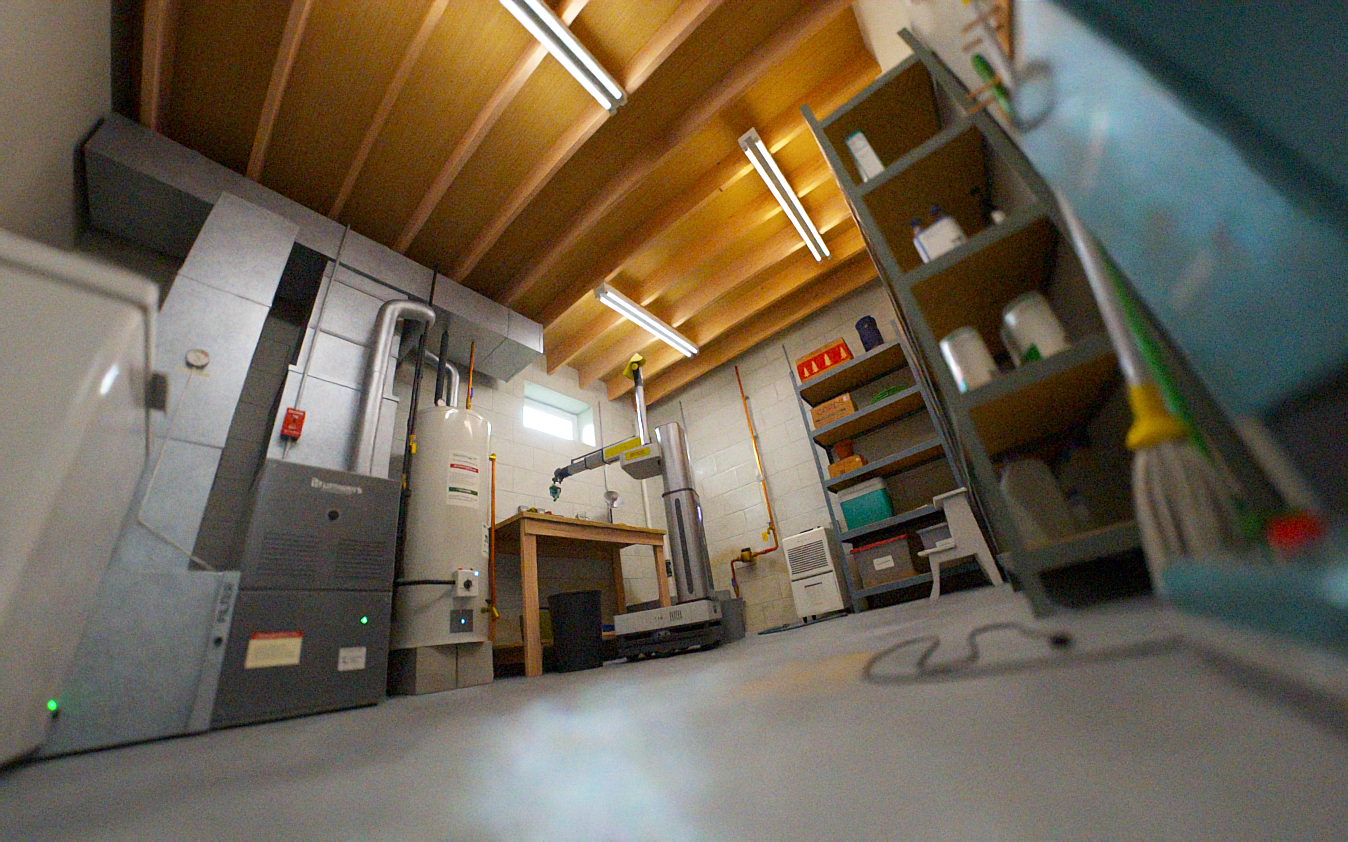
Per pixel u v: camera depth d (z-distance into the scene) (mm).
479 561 2193
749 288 3662
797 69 2110
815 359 3394
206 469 1339
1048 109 448
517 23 1757
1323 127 226
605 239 2971
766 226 3074
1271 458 614
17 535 508
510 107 2076
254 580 1283
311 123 1928
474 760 567
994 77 957
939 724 389
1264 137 246
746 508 3934
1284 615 215
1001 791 244
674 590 4215
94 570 901
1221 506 444
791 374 3449
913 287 1213
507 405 3473
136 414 886
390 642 1909
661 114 2245
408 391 2805
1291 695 250
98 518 817
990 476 922
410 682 1786
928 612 1561
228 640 1178
